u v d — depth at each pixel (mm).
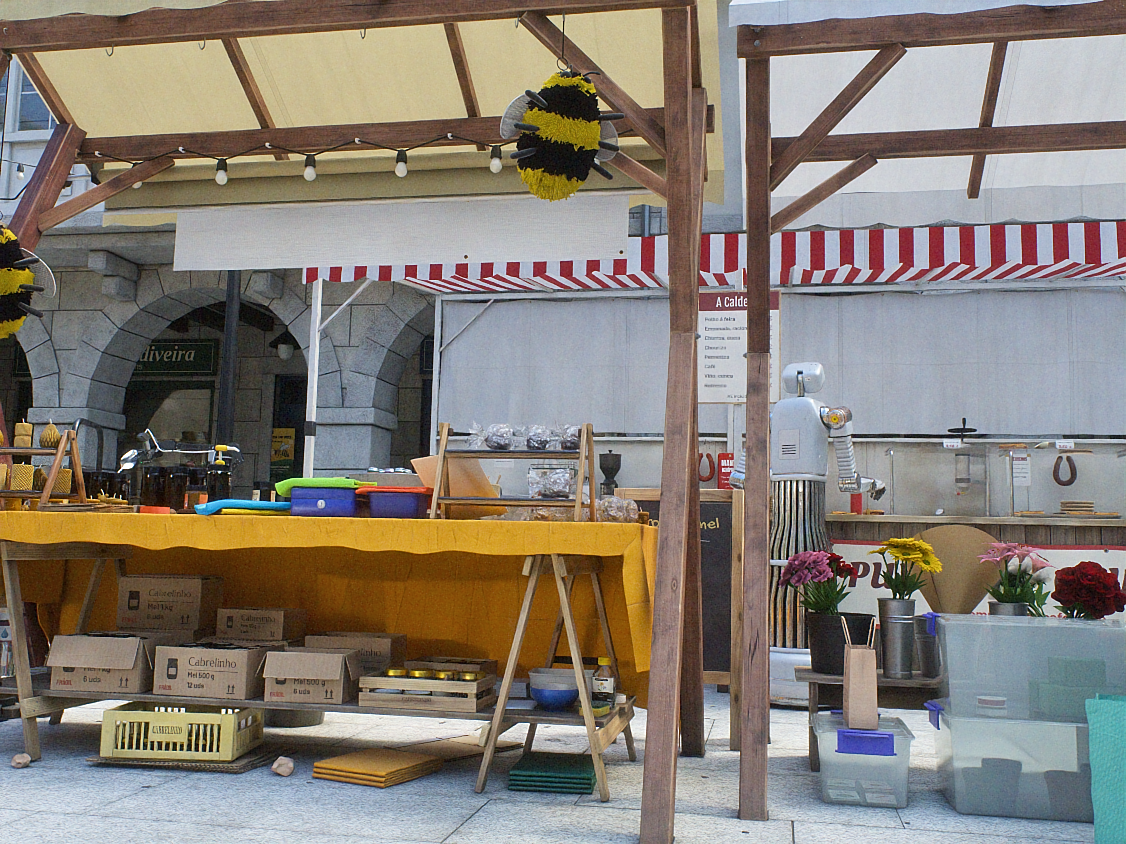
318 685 3227
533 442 3217
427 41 3831
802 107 4065
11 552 3398
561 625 3649
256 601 4024
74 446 3528
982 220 4272
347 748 3660
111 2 3165
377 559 3954
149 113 4235
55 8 3187
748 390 3469
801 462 5013
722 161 4110
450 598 3878
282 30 3152
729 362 5448
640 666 2888
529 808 2886
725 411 7597
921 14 3127
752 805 2831
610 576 3782
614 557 3785
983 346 7323
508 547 3026
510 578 3852
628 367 7754
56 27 3283
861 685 3114
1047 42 3741
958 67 3858
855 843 2618
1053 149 3924
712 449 7594
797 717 4584
